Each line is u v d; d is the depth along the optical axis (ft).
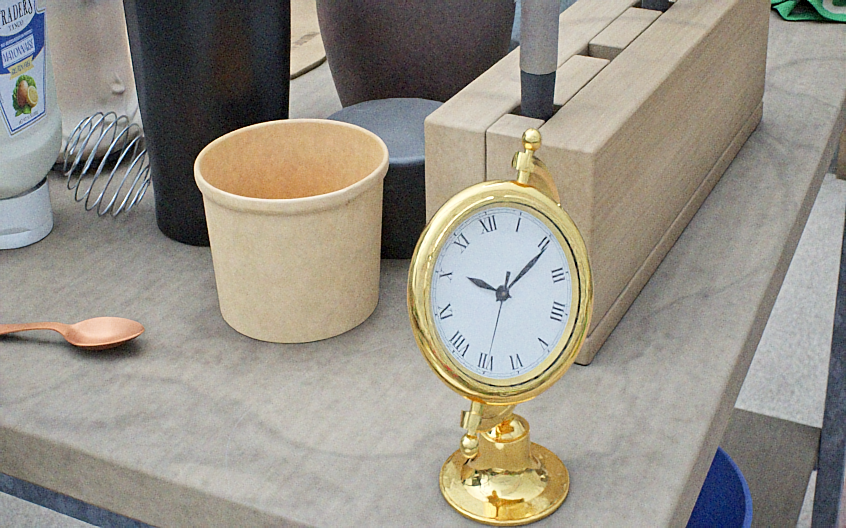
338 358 1.849
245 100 2.078
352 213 1.844
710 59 2.146
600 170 1.722
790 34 3.041
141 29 2.045
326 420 1.716
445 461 1.617
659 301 1.962
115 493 1.679
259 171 2.052
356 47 2.354
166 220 2.188
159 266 2.112
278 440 1.679
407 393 1.766
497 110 1.823
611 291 1.847
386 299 1.994
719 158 2.317
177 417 1.732
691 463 1.614
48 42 2.183
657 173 1.966
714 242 2.125
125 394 1.784
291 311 1.866
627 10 2.212
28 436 1.721
